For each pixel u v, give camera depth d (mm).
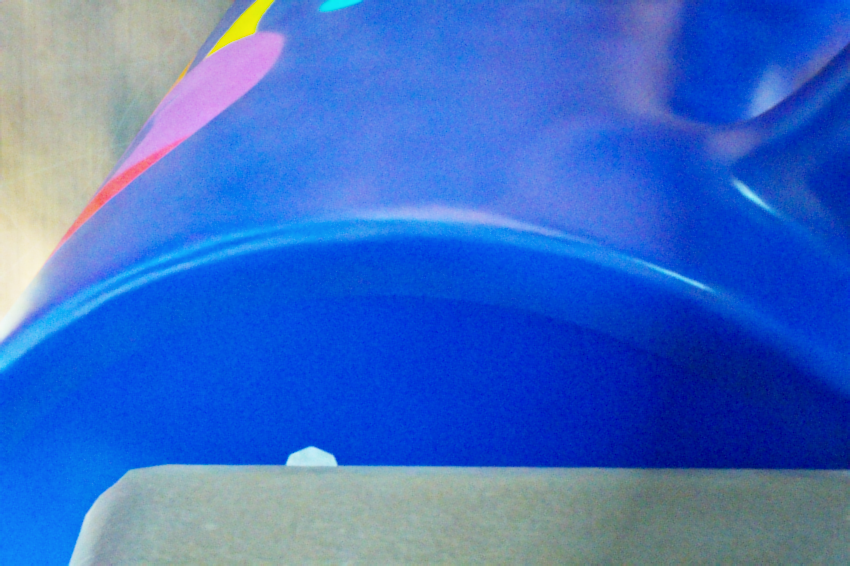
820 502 63
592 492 65
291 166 119
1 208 230
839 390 104
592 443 111
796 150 113
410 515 65
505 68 130
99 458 122
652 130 118
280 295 113
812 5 169
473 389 112
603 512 64
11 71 222
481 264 107
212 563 62
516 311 109
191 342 116
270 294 113
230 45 164
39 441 122
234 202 116
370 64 135
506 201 109
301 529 64
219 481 68
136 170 140
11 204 230
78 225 140
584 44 136
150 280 114
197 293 114
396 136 119
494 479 67
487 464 114
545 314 108
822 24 168
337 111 127
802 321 105
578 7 145
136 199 129
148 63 217
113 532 65
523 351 110
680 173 114
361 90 130
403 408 114
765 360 105
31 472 124
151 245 115
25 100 223
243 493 67
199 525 65
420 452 115
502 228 107
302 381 115
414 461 115
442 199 109
